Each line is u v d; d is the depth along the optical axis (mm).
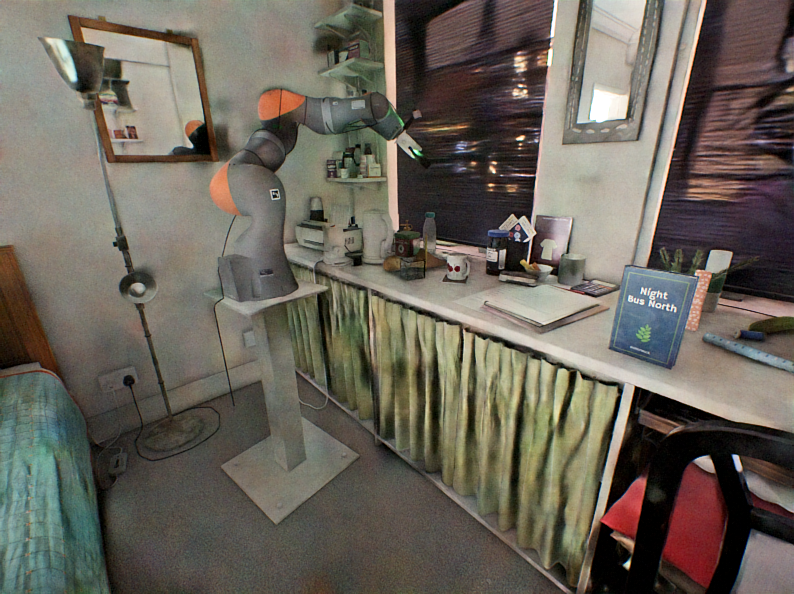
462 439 1264
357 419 1837
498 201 1669
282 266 1304
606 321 1051
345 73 2045
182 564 1237
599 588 1144
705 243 1157
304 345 2086
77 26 1404
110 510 1439
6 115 1354
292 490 1498
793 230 1005
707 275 975
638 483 823
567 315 1068
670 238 1220
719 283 1070
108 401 1799
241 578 1191
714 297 1086
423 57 1790
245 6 1773
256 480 1549
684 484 801
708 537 682
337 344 1804
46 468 934
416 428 1467
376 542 1298
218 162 1862
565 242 1434
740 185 1066
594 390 866
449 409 1281
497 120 1578
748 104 1014
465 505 1355
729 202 1089
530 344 969
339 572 1204
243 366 2214
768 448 435
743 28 988
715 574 551
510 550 1262
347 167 2096
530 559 1167
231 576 1198
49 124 1434
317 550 1274
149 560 1251
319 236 1950
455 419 1290
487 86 1575
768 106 987
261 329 1374
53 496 866
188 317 1949
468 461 1302
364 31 1916
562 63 1304
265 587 1164
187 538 1324
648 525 616
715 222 1126
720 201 1104
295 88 2026
